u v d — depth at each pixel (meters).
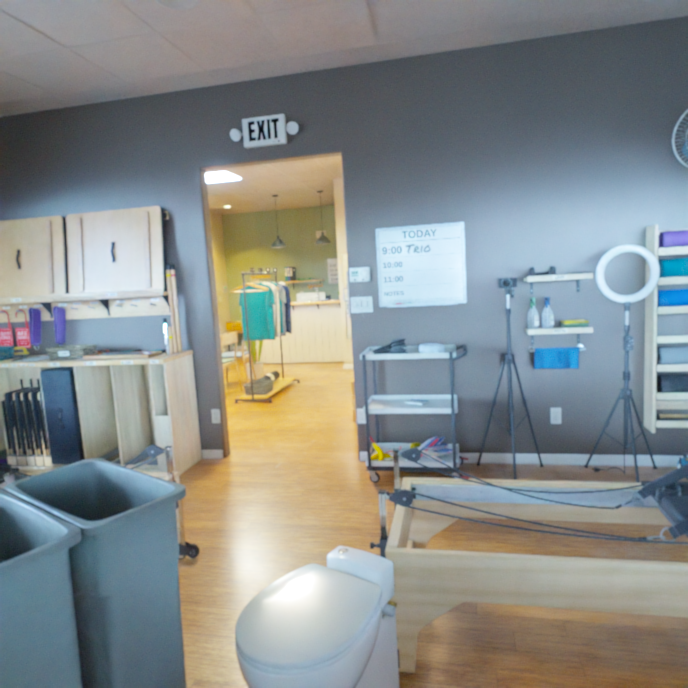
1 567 1.043
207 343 4.192
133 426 4.151
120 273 4.133
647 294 3.304
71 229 4.219
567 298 3.591
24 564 1.076
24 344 4.484
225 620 2.218
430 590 1.803
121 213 4.120
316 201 10.040
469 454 3.863
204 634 2.137
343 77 3.708
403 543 2.038
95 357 3.966
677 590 1.634
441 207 3.685
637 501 2.110
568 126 3.453
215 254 10.772
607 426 3.512
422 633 2.066
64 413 4.023
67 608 1.176
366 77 3.676
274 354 9.079
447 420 3.872
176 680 1.419
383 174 3.738
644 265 3.466
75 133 4.193
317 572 1.714
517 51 3.458
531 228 3.581
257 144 3.848
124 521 1.248
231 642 2.079
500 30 3.297
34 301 4.252
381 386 3.942
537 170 3.526
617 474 3.500
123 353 4.033
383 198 3.760
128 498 1.577
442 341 3.805
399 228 3.750
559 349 3.560
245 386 6.281
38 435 4.170
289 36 3.208
